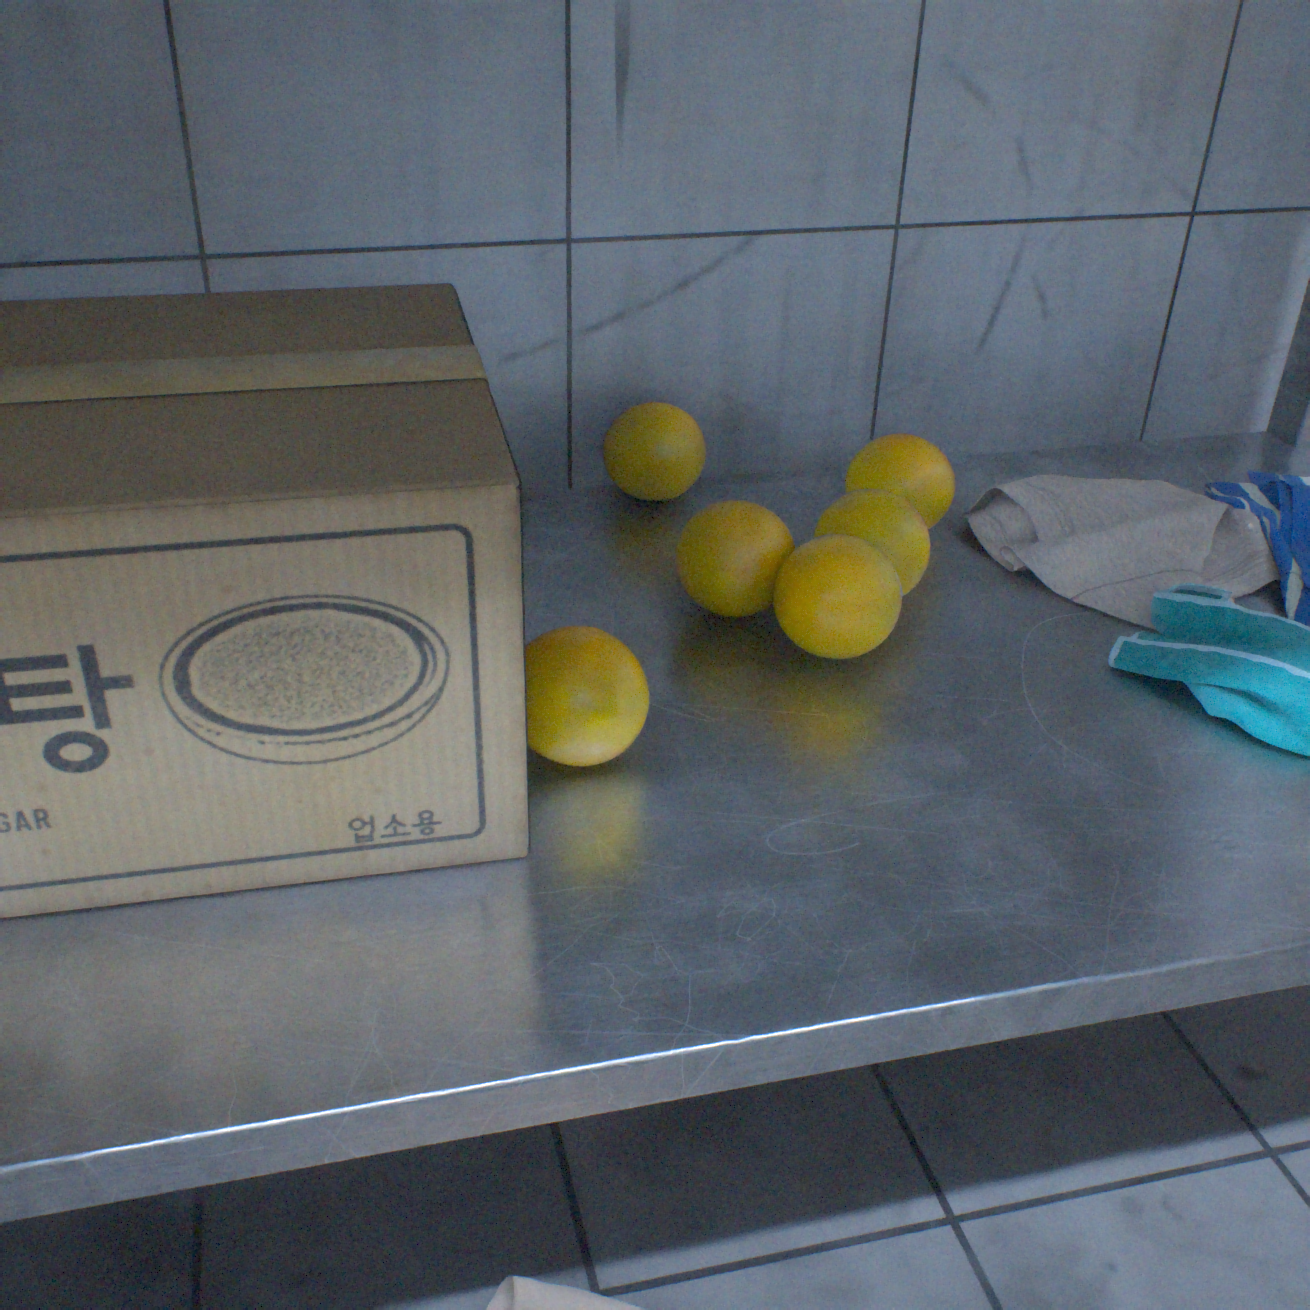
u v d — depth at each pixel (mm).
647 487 974
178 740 586
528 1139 799
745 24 933
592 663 685
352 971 594
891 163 1008
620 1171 781
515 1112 554
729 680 801
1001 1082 842
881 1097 830
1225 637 811
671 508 999
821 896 642
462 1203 761
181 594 552
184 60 864
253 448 577
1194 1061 860
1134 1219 761
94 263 913
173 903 629
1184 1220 761
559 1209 759
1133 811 702
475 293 985
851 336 1073
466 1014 574
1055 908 638
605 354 1032
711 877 652
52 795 588
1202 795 715
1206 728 768
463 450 580
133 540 536
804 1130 808
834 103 976
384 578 566
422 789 626
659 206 984
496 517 562
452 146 929
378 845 638
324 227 937
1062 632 857
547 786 710
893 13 953
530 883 646
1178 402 1179
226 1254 731
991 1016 595
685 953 608
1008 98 1004
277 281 948
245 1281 718
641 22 917
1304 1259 742
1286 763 741
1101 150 1042
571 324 1014
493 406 627
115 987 584
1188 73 1027
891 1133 808
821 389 1091
